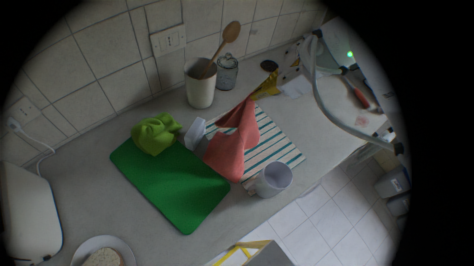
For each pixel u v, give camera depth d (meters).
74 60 0.430
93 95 0.548
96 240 0.494
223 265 1.299
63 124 0.563
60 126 0.562
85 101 0.548
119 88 0.584
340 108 0.704
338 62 0.234
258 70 0.770
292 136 0.646
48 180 0.573
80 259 0.475
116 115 0.669
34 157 0.587
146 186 0.566
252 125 0.489
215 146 0.562
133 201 0.553
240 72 0.762
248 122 0.467
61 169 0.589
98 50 0.447
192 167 0.592
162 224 0.530
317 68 0.246
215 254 0.502
